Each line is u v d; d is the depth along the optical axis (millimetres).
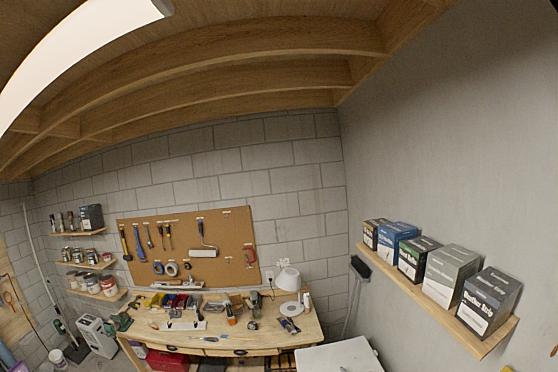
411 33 470
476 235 407
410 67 586
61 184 1515
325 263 1661
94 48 191
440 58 419
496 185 326
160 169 1542
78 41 150
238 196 1581
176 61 643
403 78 653
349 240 1631
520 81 164
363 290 1354
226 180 1566
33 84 156
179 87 1036
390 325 917
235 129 1525
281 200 1593
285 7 578
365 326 1283
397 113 767
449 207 535
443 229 569
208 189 1571
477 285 277
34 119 570
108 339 1498
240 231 1588
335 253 1653
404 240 640
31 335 748
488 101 296
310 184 1586
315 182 1585
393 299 918
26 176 1335
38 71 140
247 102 1447
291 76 1048
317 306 1708
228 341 1125
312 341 1090
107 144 1440
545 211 155
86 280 1396
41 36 211
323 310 1715
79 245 1595
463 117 410
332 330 1752
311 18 635
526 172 215
